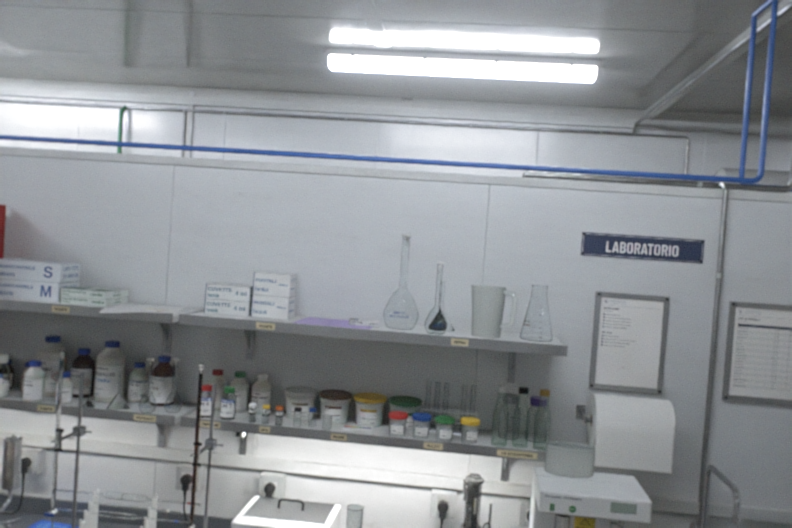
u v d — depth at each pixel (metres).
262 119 5.183
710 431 2.364
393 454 2.471
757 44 3.253
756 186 2.366
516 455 2.190
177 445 2.547
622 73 3.930
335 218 2.476
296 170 2.483
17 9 3.513
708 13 2.895
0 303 2.279
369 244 2.466
